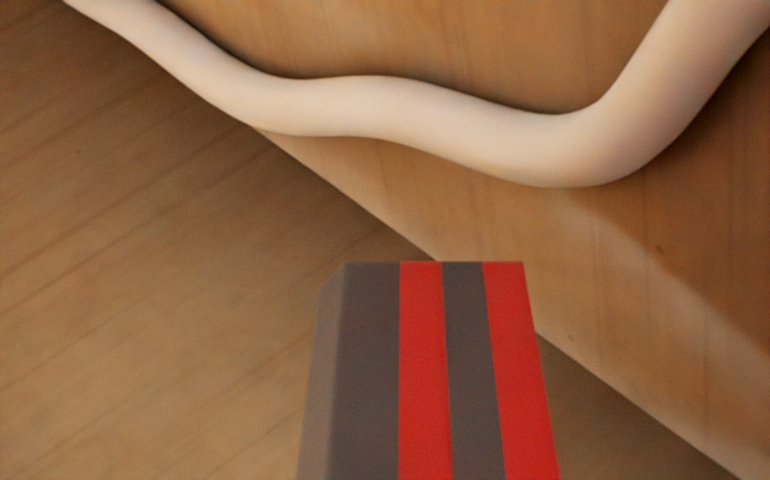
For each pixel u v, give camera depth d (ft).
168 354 0.598
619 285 0.419
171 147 0.697
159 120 0.715
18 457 0.570
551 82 0.389
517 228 0.450
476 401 0.291
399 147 0.485
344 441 0.278
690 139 0.353
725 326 0.385
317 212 0.647
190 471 0.551
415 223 0.508
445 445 0.276
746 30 0.290
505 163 0.392
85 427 0.576
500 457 0.272
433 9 0.418
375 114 0.442
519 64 0.397
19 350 0.614
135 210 0.668
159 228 0.656
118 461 0.560
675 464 0.517
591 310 0.441
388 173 0.504
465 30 0.410
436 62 0.434
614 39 0.355
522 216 0.443
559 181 0.377
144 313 0.618
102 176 0.690
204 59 0.548
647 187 0.380
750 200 0.346
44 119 0.732
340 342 0.315
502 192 0.445
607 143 0.347
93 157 0.702
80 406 0.585
